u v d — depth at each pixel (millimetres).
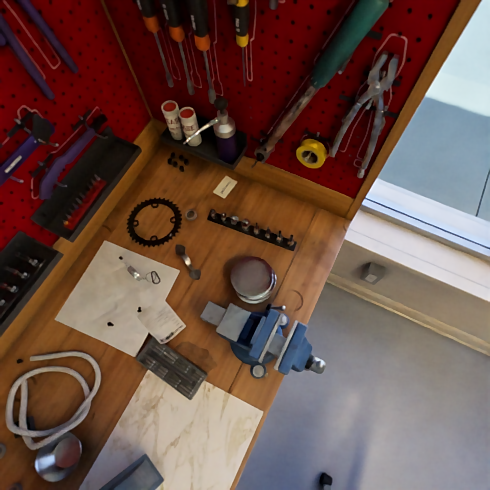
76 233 636
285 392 1478
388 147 551
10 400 648
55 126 575
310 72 496
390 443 1407
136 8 541
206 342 702
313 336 1567
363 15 362
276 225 802
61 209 661
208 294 740
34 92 518
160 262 766
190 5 449
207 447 630
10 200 556
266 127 650
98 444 632
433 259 1103
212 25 502
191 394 650
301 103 514
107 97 653
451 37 374
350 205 750
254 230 769
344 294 1641
